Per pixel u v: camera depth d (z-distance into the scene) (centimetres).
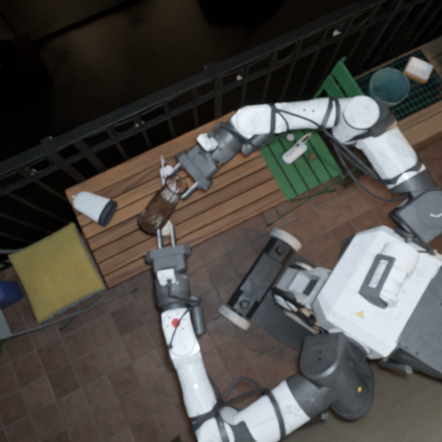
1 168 116.0
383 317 72.8
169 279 79.6
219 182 144.5
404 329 71.5
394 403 130.6
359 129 80.6
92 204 123.2
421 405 121.0
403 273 64.8
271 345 202.0
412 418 116.5
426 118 173.1
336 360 69.5
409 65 173.9
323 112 83.2
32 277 160.7
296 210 217.7
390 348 71.3
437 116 173.2
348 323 74.2
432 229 76.3
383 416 126.0
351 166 201.2
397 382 144.8
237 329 203.8
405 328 71.5
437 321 71.0
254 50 124.3
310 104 83.9
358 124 79.3
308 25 126.2
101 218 121.1
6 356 201.5
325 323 80.2
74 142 118.7
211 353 201.4
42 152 117.0
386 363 76.9
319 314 82.5
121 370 199.7
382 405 133.4
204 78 122.2
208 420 74.3
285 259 191.8
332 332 78.5
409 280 74.2
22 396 197.3
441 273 73.5
